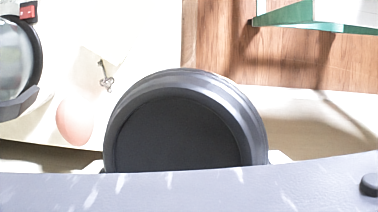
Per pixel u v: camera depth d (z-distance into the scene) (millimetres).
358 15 382
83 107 422
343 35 1222
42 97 435
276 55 1282
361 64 1239
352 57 1238
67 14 436
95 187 52
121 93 454
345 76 1262
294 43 1261
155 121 110
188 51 902
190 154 108
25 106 345
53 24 427
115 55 411
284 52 1275
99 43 409
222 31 1287
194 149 108
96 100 461
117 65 445
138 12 394
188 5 824
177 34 429
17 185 52
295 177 50
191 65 1012
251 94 1194
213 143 106
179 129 108
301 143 684
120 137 114
